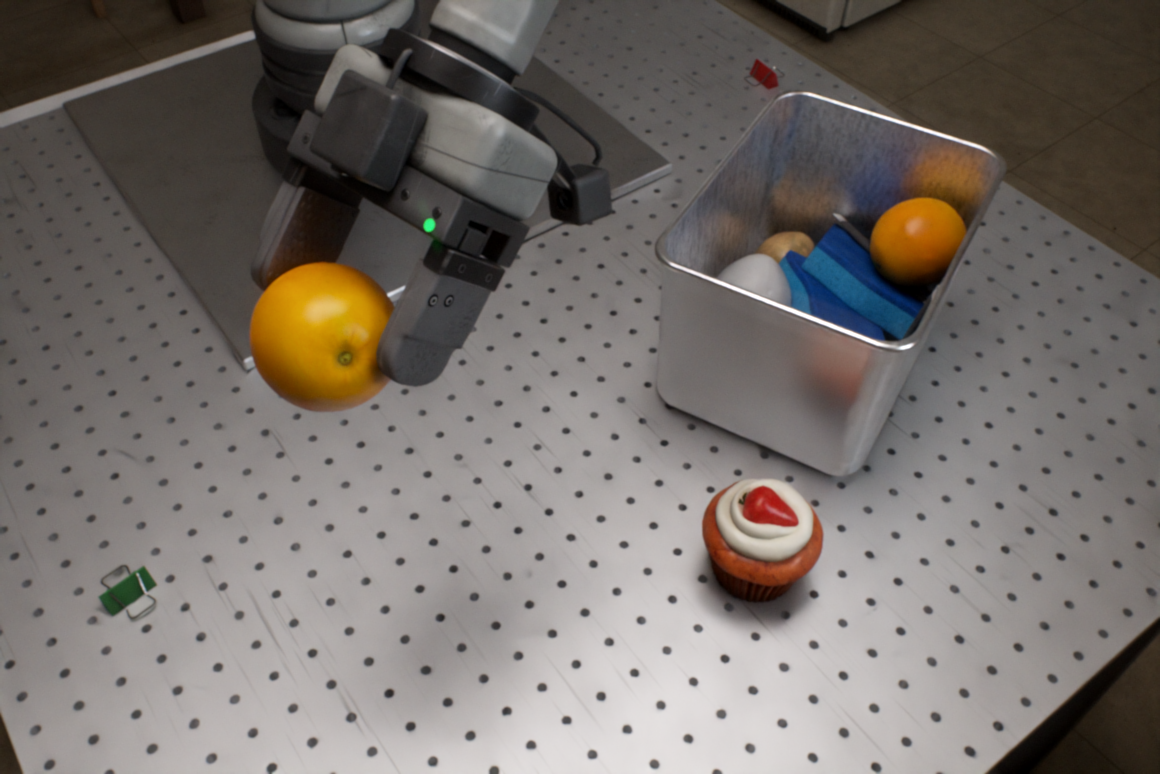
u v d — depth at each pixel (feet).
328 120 1.314
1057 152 7.030
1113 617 2.155
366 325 1.376
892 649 2.105
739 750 1.965
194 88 3.346
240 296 2.713
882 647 2.107
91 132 3.185
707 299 2.163
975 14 8.223
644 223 2.978
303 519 2.303
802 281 2.560
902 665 2.082
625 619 2.146
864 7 7.841
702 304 2.182
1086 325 2.717
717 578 2.193
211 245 2.844
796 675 2.066
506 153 1.316
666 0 3.811
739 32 3.667
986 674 2.070
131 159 3.097
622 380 2.581
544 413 2.509
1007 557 2.249
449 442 2.449
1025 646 2.111
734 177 2.460
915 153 2.499
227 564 2.226
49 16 8.117
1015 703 2.030
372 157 1.284
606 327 2.702
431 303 1.341
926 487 2.371
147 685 2.044
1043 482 2.382
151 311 2.731
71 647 2.097
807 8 7.772
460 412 2.509
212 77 3.388
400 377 1.384
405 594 2.181
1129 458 2.429
